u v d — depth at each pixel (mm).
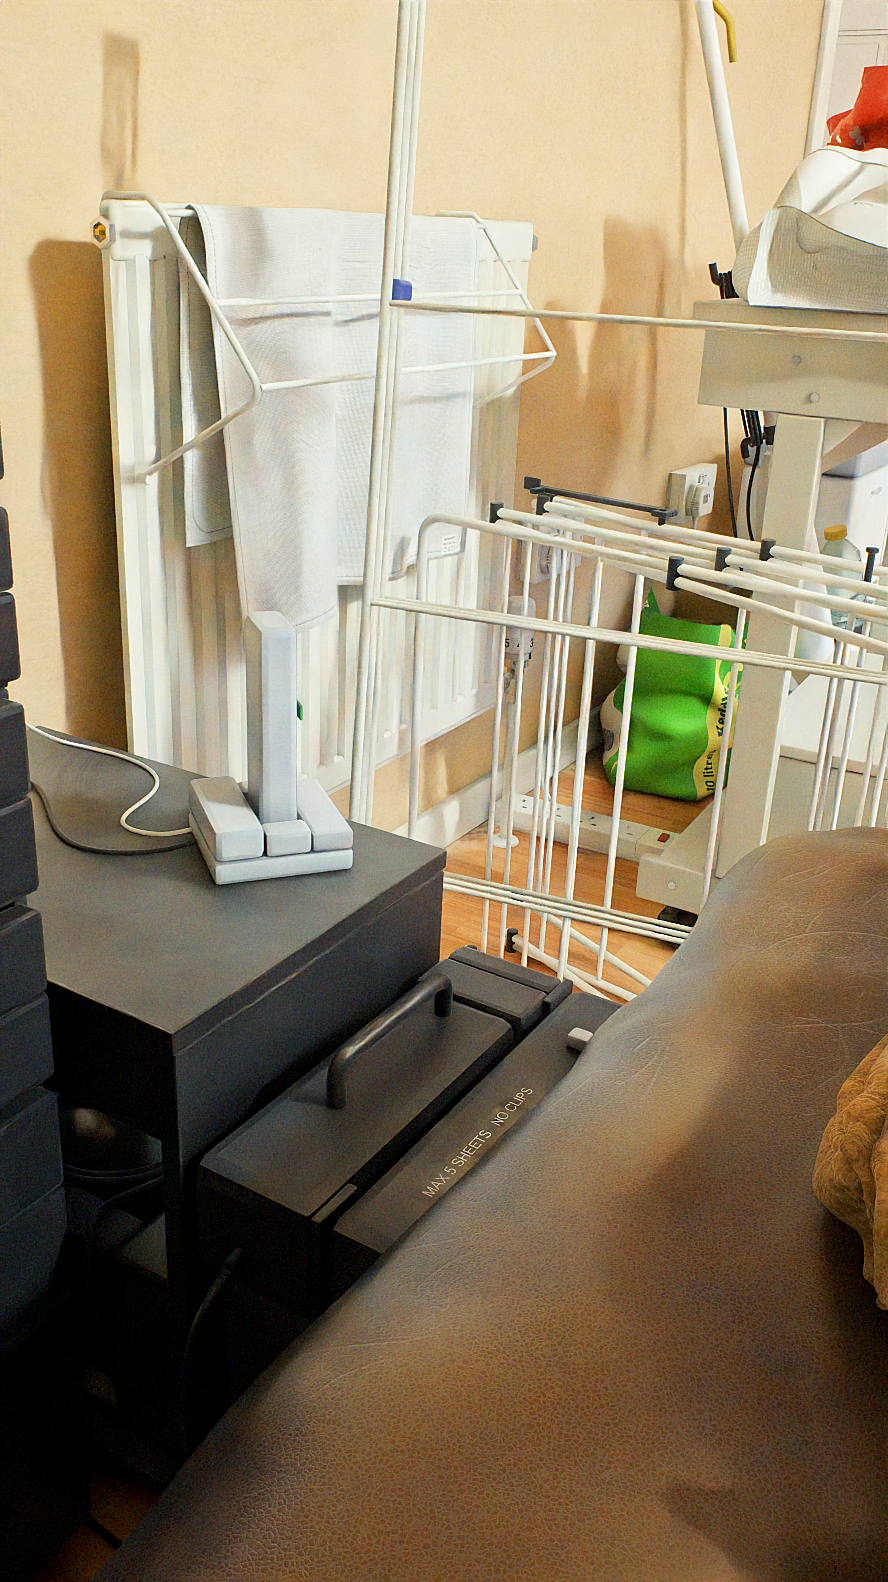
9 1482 789
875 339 909
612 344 2025
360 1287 429
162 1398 875
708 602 2342
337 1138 758
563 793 2122
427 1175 732
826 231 1290
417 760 1476
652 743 2116
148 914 839
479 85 1560
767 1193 438
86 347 1149
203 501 1166
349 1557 316
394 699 1571
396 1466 340
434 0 1448
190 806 940
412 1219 699
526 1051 846
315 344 1192
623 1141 462
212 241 1064
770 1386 369
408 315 1327
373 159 1424
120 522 1134
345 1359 380
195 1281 797
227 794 918
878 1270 371
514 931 1641
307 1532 323
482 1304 396
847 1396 367
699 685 2046
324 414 1219
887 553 2089
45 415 1128
